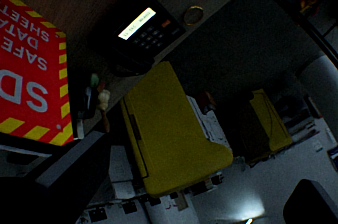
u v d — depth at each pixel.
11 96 0.224
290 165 6.598
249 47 2.396
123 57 0.482
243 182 9.949
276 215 6.573
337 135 3.026
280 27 2.191
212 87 3.054
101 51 0.454
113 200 3.370
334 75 3.018
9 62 0.239
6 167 0.521
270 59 2.868
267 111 3.559
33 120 0.246
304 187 0.065
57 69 0.348
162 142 1.423
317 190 0.059
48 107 0.286
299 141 6.508
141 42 0.494
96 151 0.063
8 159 0.454
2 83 0.215
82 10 0.396
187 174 1.306
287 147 6.783
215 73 2.707
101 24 0.441
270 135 3.263
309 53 3.149
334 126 3.054
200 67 2.454
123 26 0.413
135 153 1.362
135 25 0.426
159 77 1.716
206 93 3.015
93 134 0.069
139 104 1.562
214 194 10.942
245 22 1.942
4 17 0.252
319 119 6.098
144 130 1.462
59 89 0.330
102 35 0.444
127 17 0.393
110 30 0.410
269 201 6.876
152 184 1.266
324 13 2.144
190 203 11.692
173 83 1.691
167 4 0.465
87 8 0.396
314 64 3.273
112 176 3.220
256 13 1.856
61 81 0.345
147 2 0.377
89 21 0.429
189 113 1.562
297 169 6.395
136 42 0.483
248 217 9.388
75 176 0.051
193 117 1.547
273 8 1.844
